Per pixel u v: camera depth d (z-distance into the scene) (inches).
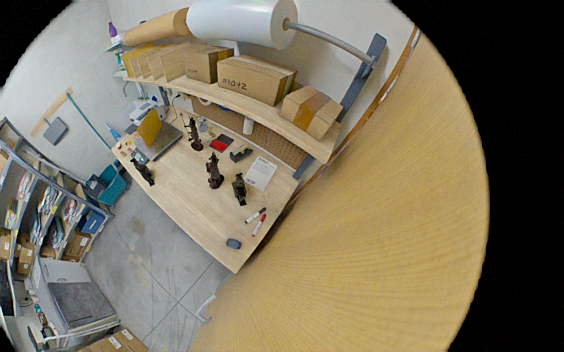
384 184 5.22
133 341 40.08
